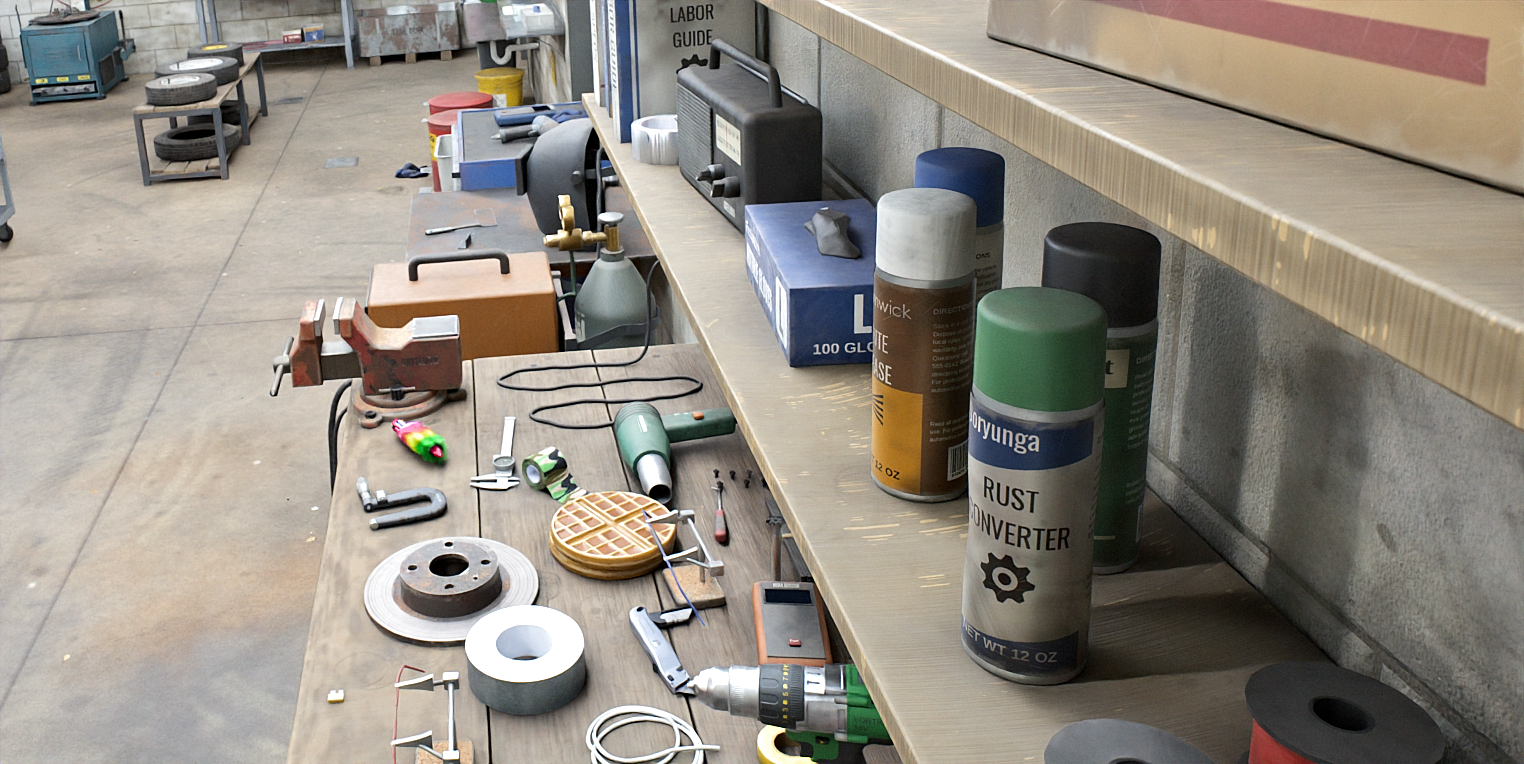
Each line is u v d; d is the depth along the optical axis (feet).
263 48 34.073
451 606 5.286
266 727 8.960
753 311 3.974
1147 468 2.840
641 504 5.856
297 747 4.647
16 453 13.435
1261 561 2.442
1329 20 1.075
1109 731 1.891
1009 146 3.443
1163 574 2.510
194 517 11.852
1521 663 1.826
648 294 7.532
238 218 21.221
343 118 28.080
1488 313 0.742
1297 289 0.913
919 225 2.658
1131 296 2.357
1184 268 2.643
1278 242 0.930
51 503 12.329
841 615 2.484
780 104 4.524
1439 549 1.969
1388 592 2.090
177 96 23.319
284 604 10.385
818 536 2.736
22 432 13.918
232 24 35.439
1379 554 2.105
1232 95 1.201
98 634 10.191
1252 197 0.966
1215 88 1.224
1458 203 0.917
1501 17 0.916
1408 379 2.007
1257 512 2.436
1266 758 1.907
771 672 3.758
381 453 6.797
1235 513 2.510
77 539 11.639
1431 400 1.961
